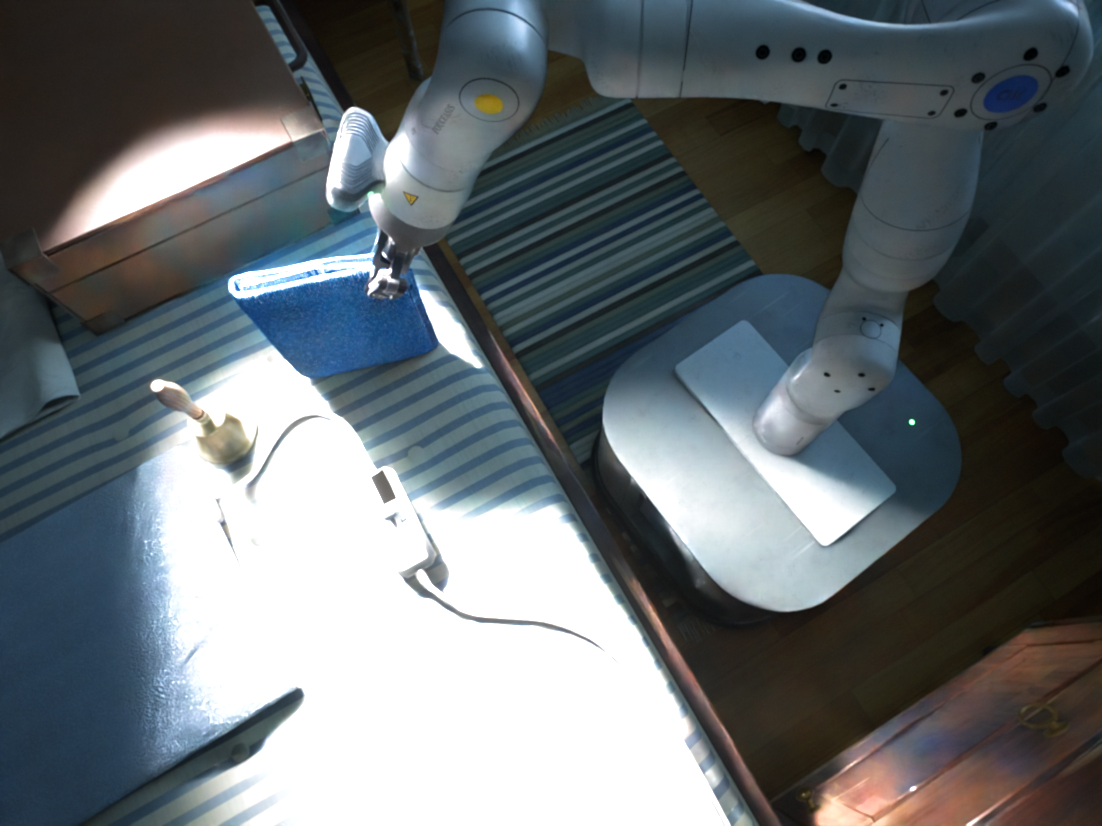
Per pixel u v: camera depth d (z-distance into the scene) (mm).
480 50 418
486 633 799
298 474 864
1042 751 744
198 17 895
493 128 472
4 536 843
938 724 999
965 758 852
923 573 1321
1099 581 1311
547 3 454
